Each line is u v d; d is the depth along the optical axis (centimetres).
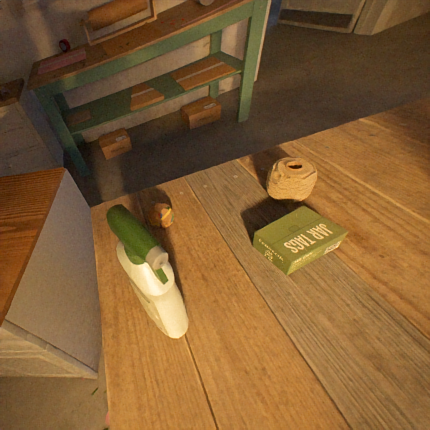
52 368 103.4
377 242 43.1
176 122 247.1
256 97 237.6
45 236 85.9
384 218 45.5
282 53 282.1
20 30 194.7
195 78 201.9
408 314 36.5
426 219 44.1
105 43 188.5
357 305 38.1
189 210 56.5
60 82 167.1
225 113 233.7
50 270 86.7
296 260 39.4
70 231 104.1
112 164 226.4
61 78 162.6
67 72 164.3
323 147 59.7
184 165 197.7
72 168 240.0
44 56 207.8
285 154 61.1
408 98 185.1
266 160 61.3
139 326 42.6
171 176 192.7
